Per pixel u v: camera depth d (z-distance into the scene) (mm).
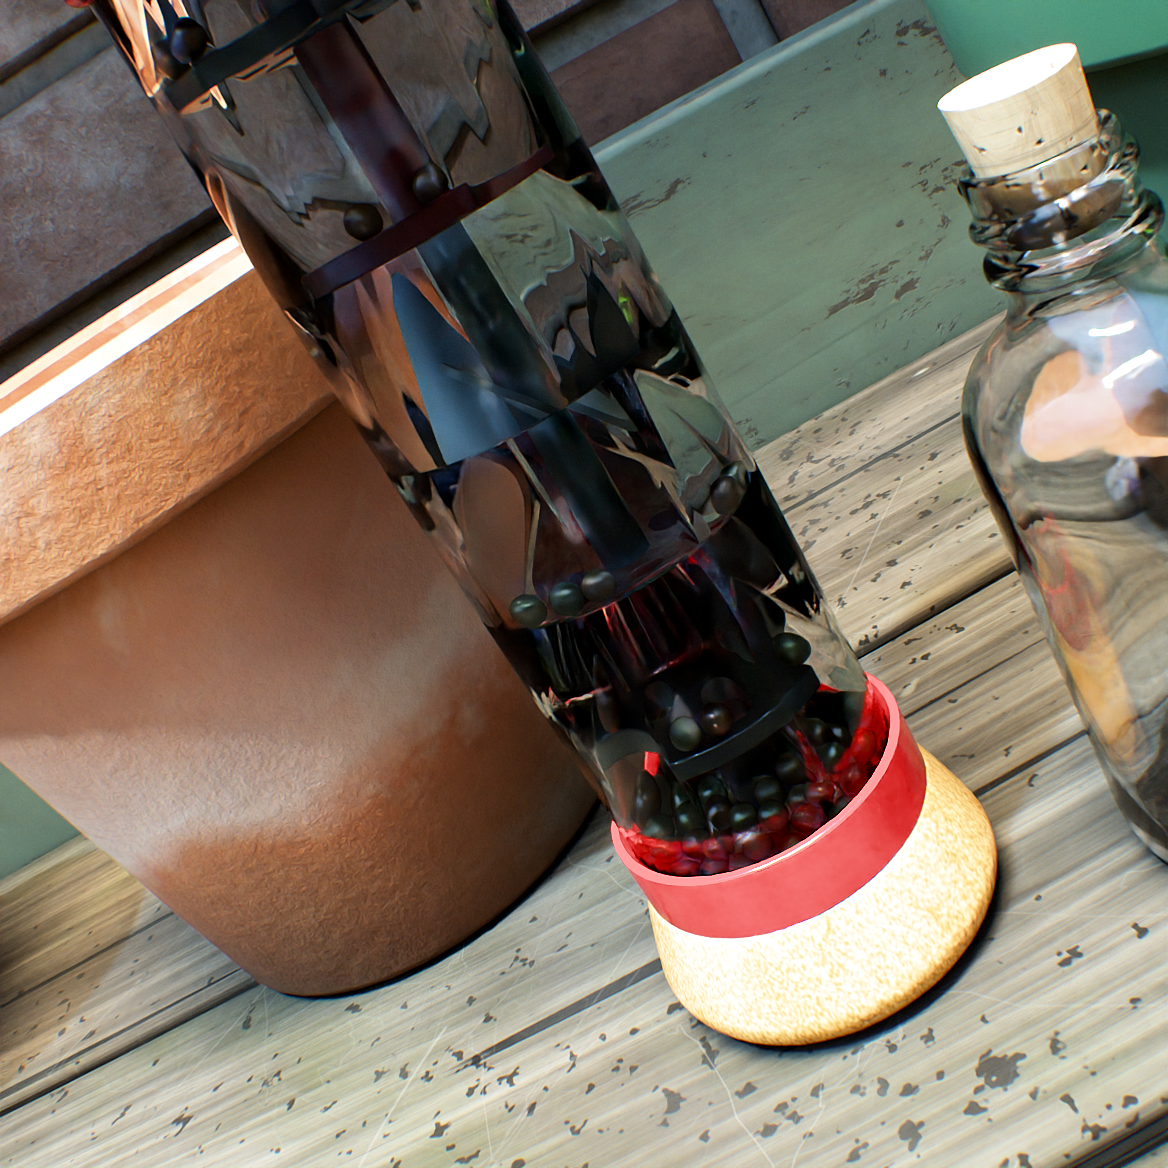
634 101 392
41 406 167
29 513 171
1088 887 169
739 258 343
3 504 170
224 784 203
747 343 352
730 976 168
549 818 234
